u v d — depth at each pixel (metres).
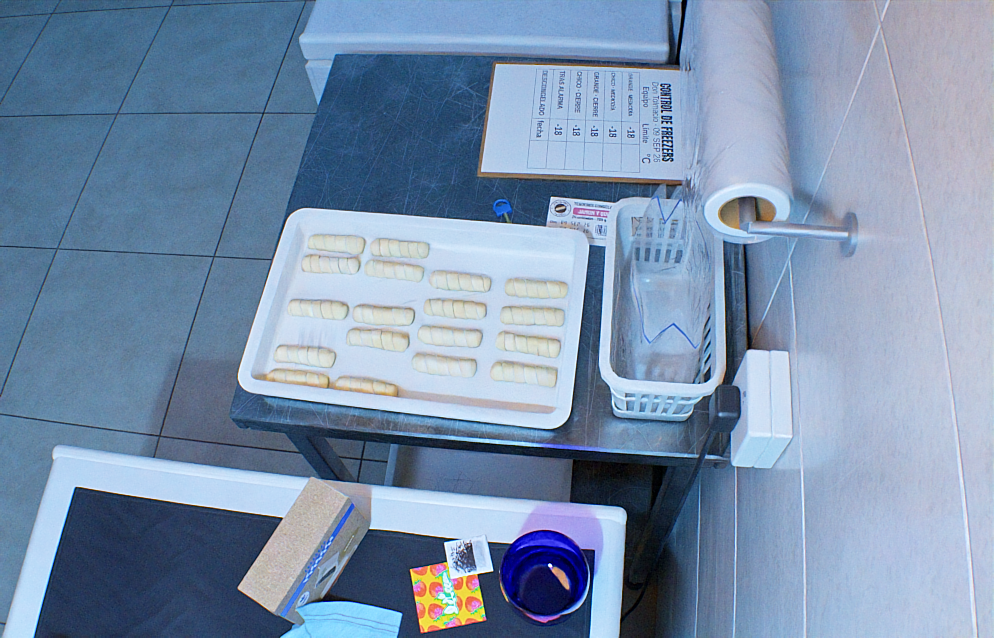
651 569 1.354
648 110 1.172
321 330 1.026
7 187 2.363
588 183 1.118
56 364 2.040
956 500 0.360
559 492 1.653
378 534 0.874
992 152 0.344
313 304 1.022
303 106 2.426
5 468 1.900
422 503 0.890
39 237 2.253
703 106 0.616
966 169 0.372
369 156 1.165
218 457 1.892
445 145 1.166
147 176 2.335
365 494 0.897
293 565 0.754
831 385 0.588
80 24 2.728
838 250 0.591
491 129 1.170
